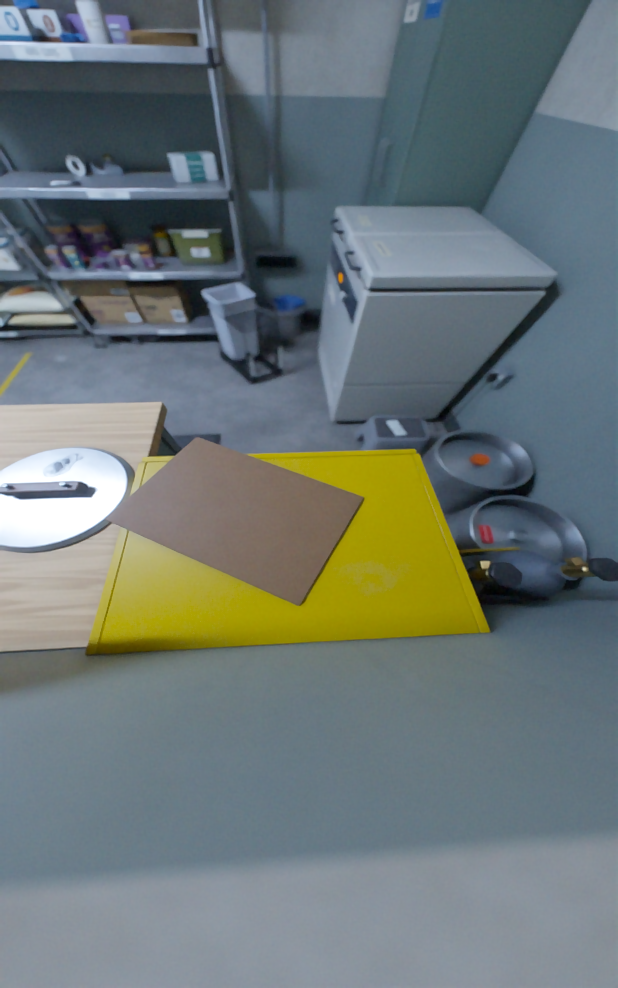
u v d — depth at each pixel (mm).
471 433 1225
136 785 102
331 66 1197
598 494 899
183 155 1271
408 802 89
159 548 386
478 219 1169
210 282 2024
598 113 838
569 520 965
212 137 1371
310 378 1952
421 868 68
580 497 955
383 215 1180
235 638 328
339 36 1131
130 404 594
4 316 1956
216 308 1596
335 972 51
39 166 1438
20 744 134
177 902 63
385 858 71
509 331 1098
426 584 365
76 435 545
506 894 62
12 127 1314
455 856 71
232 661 263
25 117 1288
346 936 56
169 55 964
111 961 54
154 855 75
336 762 110
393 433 1399
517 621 406
